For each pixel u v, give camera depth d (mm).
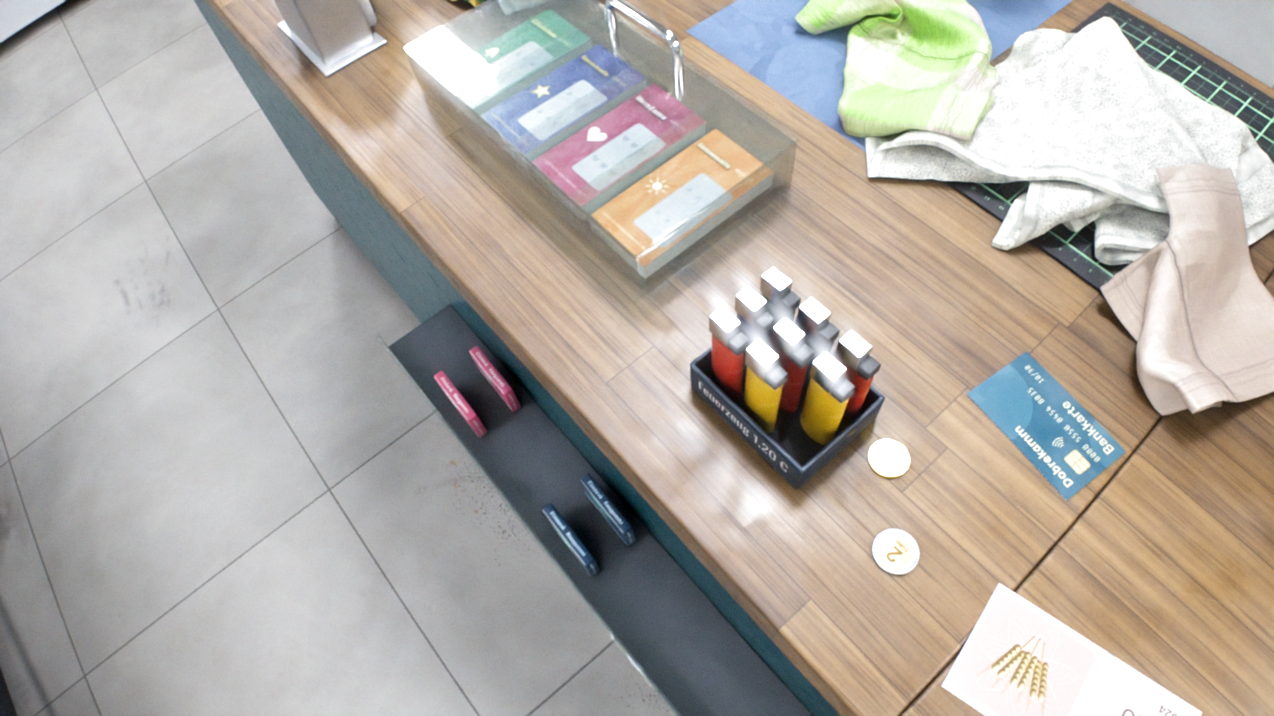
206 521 1436
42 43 2385
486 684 1251
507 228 547
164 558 1403
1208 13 1360
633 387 473
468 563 1358
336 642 1303
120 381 1621
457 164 584
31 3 2339
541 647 1275
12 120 2173
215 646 1311
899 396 456
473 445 793
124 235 1851
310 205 1839
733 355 408
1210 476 414
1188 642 370
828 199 538
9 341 1712
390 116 619
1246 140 501
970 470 429
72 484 1499
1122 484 417
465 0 678
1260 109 553
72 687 1283
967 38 579
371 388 1559
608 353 487
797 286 502
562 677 1248
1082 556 399
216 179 1920
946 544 409
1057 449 430
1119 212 493
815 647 388
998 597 393
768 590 405
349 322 1649
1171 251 447
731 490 435
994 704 366
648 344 489
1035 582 395
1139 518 406
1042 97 529
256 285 1725
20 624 1349
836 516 422
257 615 1336
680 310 500
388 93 634
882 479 431
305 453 1495
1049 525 409
